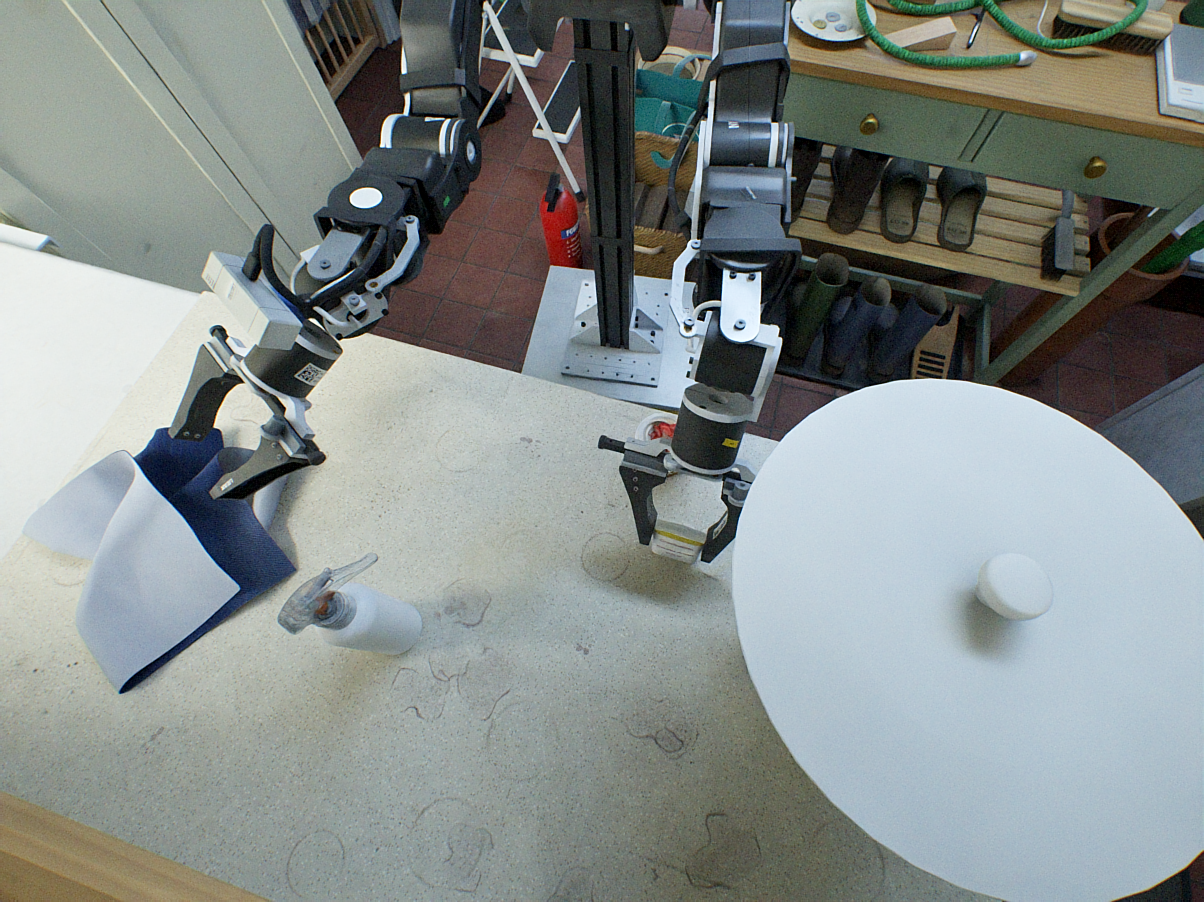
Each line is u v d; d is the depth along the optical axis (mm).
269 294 428
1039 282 1226
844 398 366
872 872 474
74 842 141
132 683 534
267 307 412
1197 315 1795
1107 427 1542
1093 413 1657
